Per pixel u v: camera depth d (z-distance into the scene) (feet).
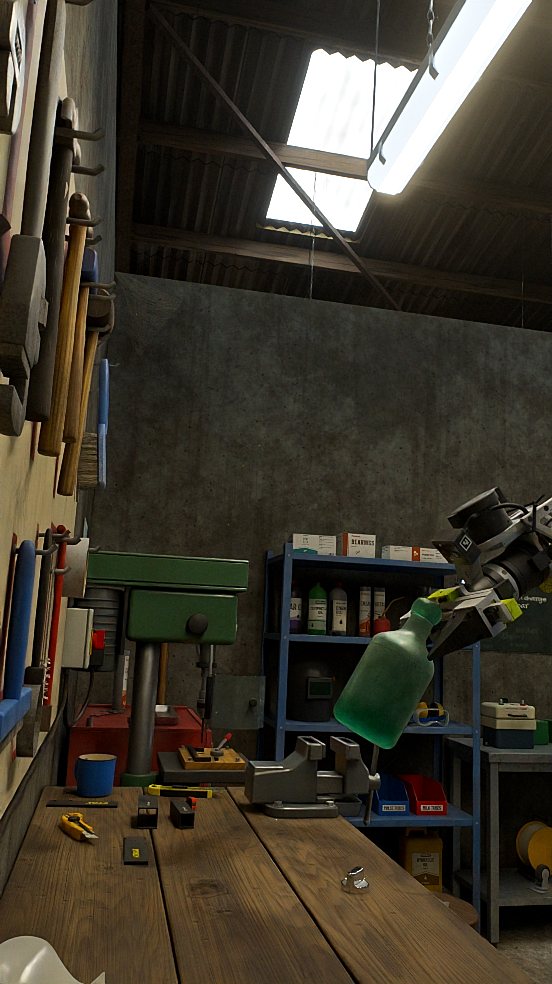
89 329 4.037
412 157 6.115
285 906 3.651
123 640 7.166
